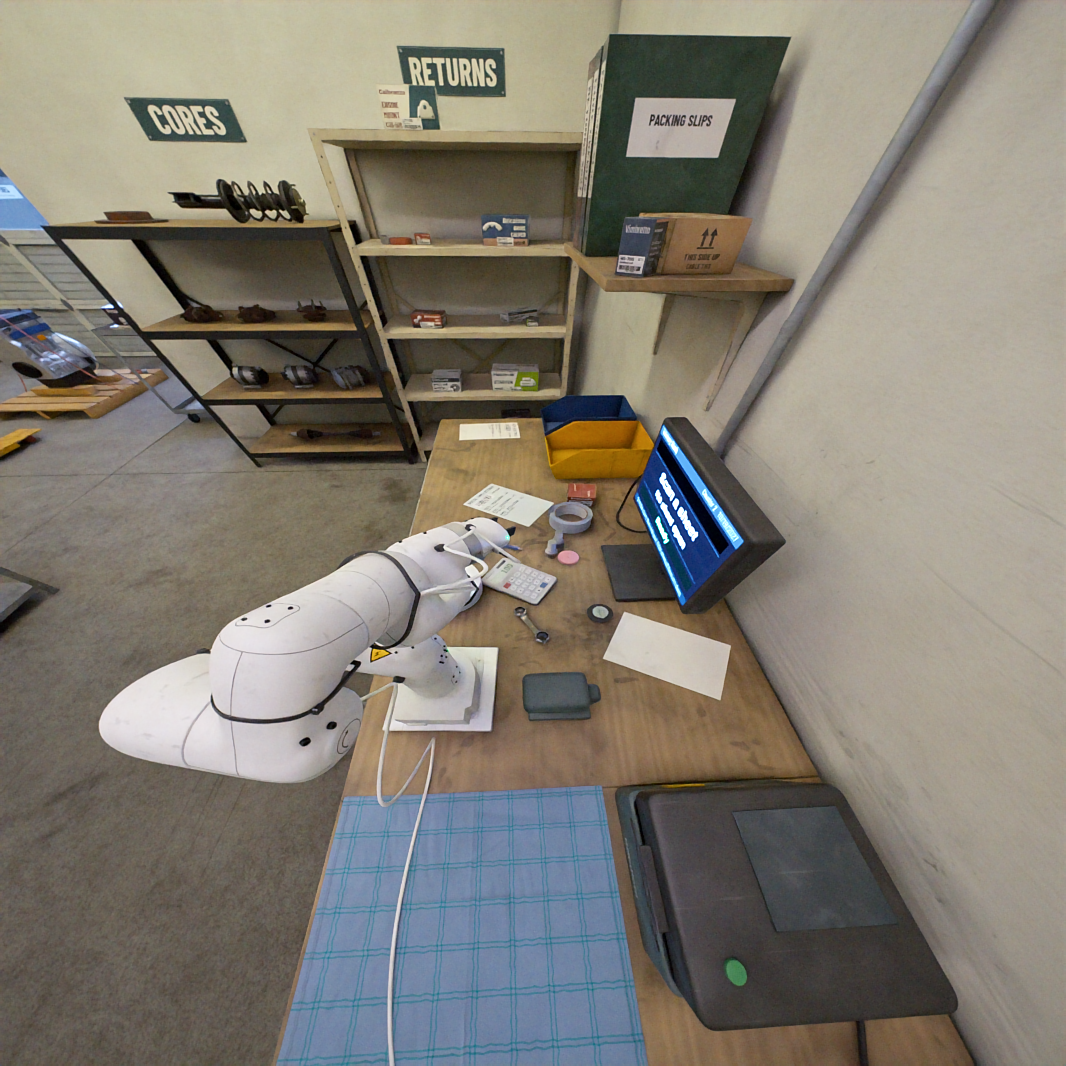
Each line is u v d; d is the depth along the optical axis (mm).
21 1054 852
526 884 477
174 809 1188
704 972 331
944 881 413
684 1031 396
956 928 403
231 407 2697
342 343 2331
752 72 561
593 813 532
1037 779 334
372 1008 405
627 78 564
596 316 1902
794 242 584
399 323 2046
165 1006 903
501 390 2307
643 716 632
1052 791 324
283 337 1872
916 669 432
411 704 569
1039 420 322
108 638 1634
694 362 917
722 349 795
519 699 651
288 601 245
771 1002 319
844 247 481
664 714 635
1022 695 341
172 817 1173
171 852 1112
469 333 1927
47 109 1481
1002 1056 368
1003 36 334
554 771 571
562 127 1580
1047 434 318
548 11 1336
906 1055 386
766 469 673
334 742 249
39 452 2763
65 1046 860
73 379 3259
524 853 500
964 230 368
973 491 371
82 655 1574
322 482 2508
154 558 1986
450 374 2247
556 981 419
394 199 1756
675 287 586
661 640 737
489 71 1444
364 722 622
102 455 2738
